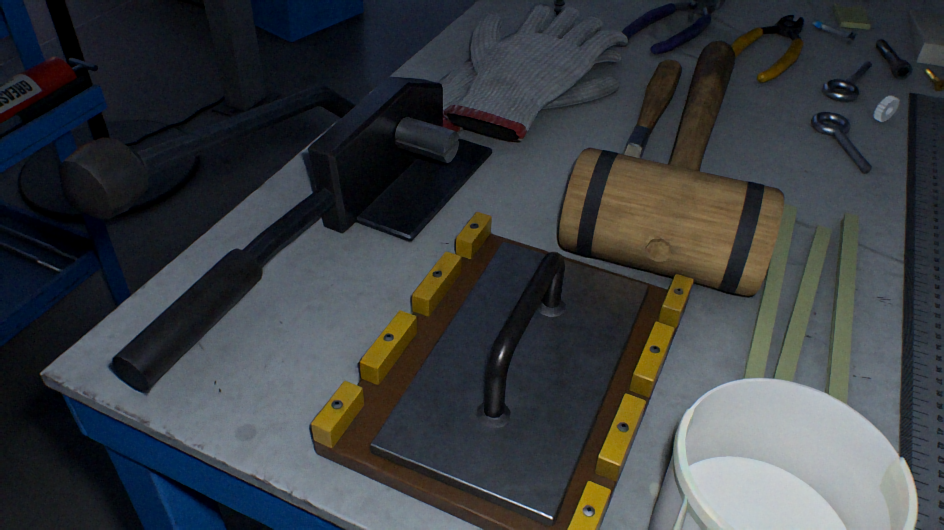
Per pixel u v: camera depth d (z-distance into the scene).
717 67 0.673
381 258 0.535
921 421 0.439
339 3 2.618
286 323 0.487
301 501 0.398
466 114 0.626
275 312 0.494
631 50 0.777
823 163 0.634
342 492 0.399
